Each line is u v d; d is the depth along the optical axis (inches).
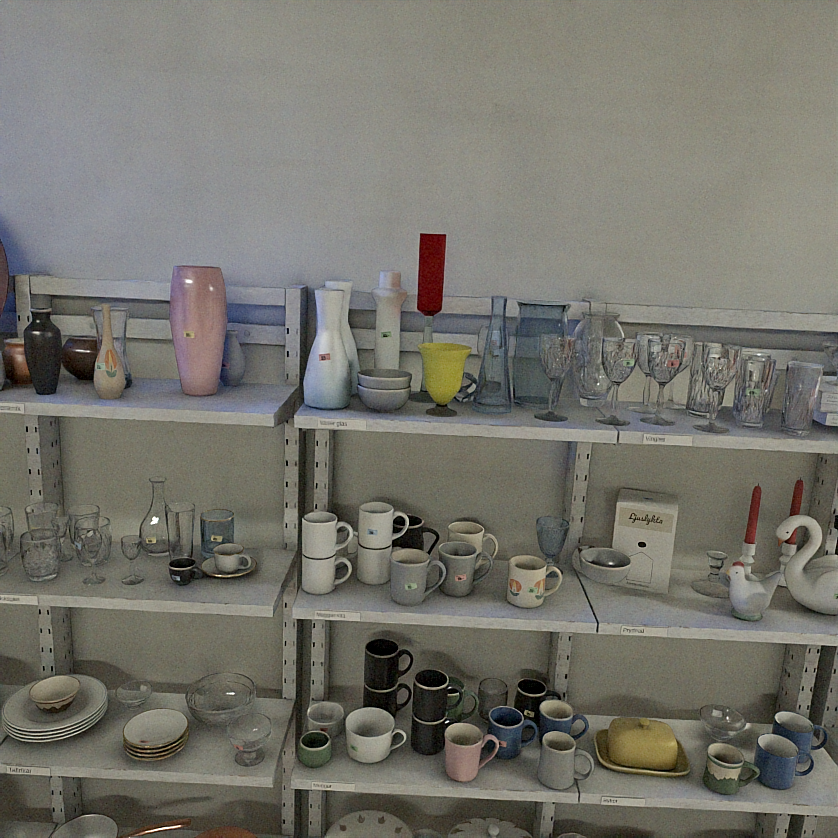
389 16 64.88
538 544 75.27
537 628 60.85
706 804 64.23
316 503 70.61
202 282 59.41
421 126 66.80
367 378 58.04
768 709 78.86
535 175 67.54
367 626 77.58
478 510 74.60
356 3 64.70
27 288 66.67
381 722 69.46
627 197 67.82
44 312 58.66
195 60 65.93
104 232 69.31
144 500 74.99
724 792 64.59
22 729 65.79
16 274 66.44
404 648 78.05
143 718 68.04
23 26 65.57
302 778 64.42
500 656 78.06
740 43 64.86
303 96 66.43
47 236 69.48
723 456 72.94
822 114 65.99
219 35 65.45
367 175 67.80
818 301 69.54
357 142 67.19
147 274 70.08
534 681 73.78
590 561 65.39
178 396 61.56
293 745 76.35
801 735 68.31
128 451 73.90
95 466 74.30
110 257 69.80
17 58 66.15
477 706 71.61
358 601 62.28
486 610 61.79
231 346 65.41
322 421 57.31
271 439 73.37
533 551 75.44
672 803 64.27
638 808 81.77
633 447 72.90
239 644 78.29
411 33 65.15
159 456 73.95
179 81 66.33
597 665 78.09
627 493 68.18
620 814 81.97
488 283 69.71
